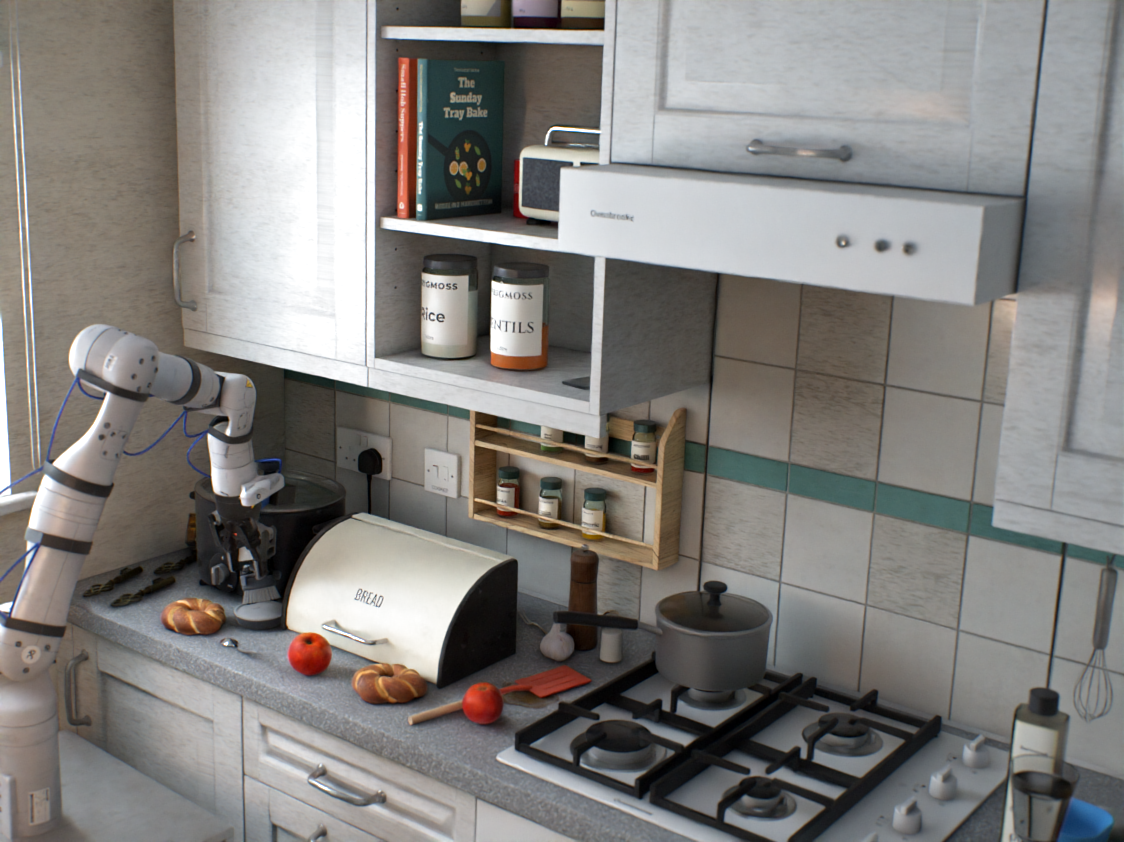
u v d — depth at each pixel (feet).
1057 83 5.482
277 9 7.952
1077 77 5.434
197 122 8.505
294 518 8.447
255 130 8.221
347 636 7.754
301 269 8.182
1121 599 6.699
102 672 8.552
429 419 9.188
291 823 7.672
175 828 7.027
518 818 6.631
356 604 7.925
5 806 6.869
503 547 8.987
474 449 8.705
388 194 7.816
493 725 7.156
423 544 8.100
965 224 5.386
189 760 8.143
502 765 6.758
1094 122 5.423
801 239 5.807
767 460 7.728
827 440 7.489
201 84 8.433
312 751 7.503
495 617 7.807
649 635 8.331
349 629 7.920
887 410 7.255
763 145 6.133
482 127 7.923
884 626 7.469
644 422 8.045
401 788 7.136
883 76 5.900
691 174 6.309
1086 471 5.662
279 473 8.242
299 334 8.277
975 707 7.235
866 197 5.607
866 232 5.631
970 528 7.092
